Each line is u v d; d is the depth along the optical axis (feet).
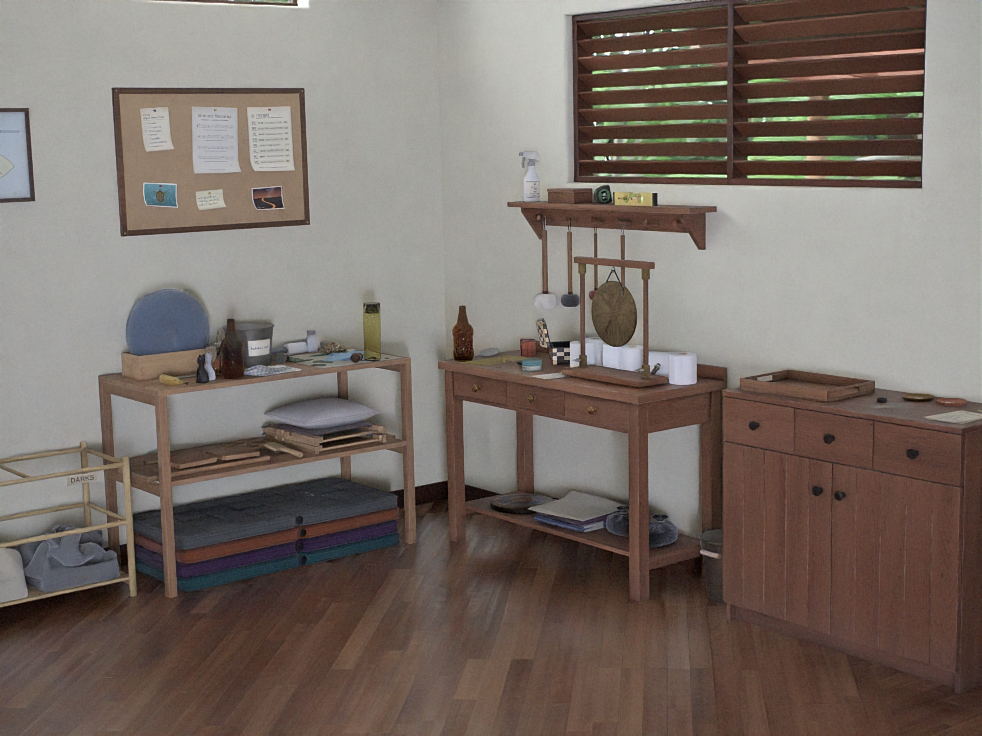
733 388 19.562
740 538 17.907
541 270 22.265
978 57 16.283
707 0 19.319
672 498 20.666
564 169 21.622
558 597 19.336
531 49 21.886
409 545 21.915
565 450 22.302
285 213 22.190
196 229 21.314
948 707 15.483
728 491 17.971
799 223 18.417
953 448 15.468
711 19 19.511
